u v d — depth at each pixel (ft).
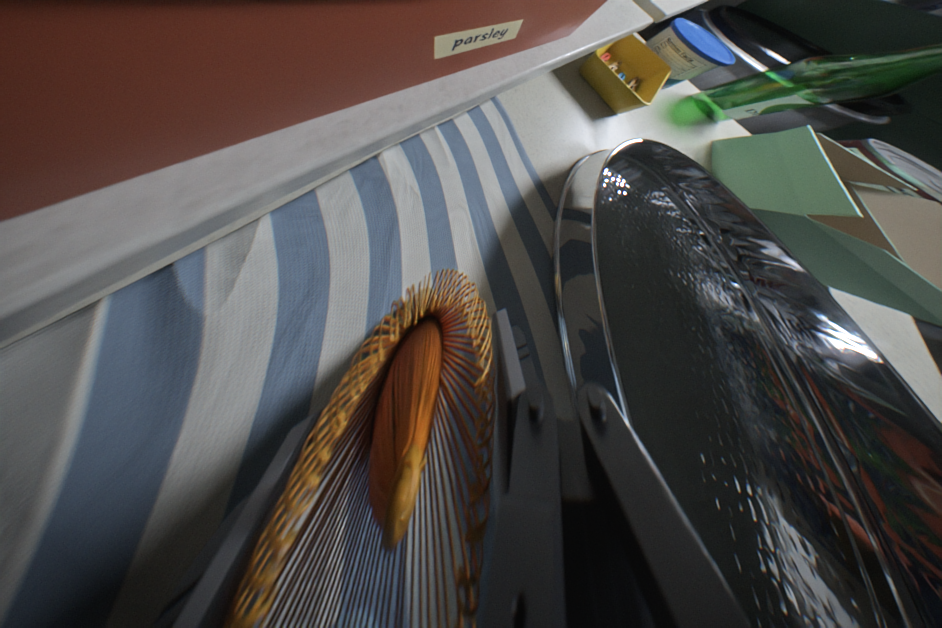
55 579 0.374
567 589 0.212
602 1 0.517
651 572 0.188
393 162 0.614
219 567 0.232
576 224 0.582
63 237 0.233
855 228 0.901
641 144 0.785
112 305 0.438
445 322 0.396
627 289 0.639
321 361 0.445
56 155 0.188
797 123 2.103
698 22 2.570
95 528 0.384
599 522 0.218
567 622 0.210
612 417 0.239
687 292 0.704
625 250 0.692
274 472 0.265
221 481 0.401
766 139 1.051
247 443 0.411
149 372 0.420
